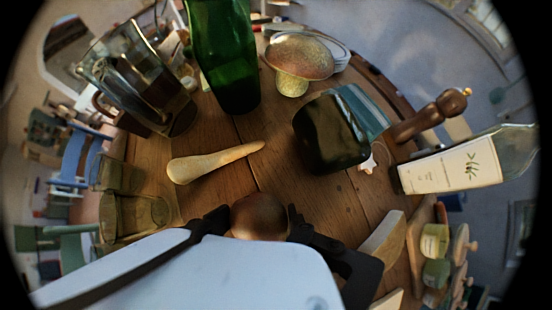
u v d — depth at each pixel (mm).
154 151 191
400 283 82
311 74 123
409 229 110
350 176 162
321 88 225
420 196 135
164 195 162
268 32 331
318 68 117
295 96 204
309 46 106
